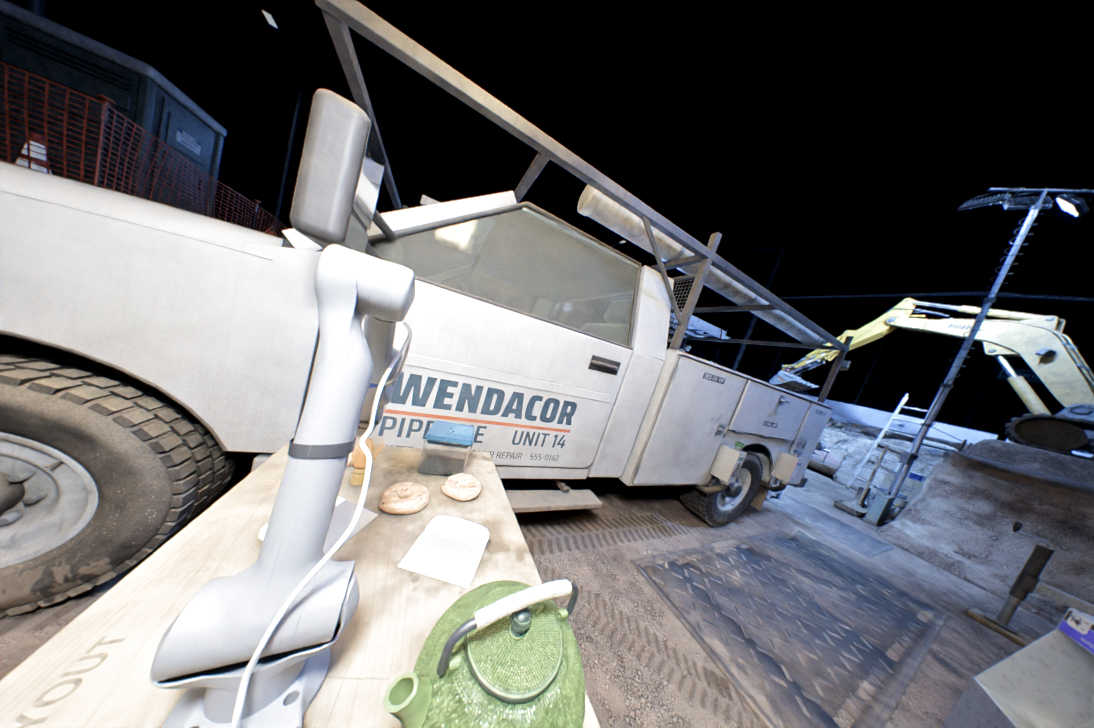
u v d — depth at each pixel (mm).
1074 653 819
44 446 669
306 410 234
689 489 2195
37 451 685
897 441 4960
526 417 1210
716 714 931
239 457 1558
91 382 714
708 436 1800
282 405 837
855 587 1918
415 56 804
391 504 497
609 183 1158
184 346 720
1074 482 2418
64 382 675
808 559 2129
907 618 1727
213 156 4125
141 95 3175
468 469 735
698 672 1054
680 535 1987
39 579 709
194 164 3877
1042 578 2320
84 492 736
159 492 769
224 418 788
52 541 717
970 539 2668
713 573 1656
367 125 546
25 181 592
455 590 389
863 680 1205
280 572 220
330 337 238
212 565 338
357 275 237
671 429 1617
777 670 1144
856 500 4052
